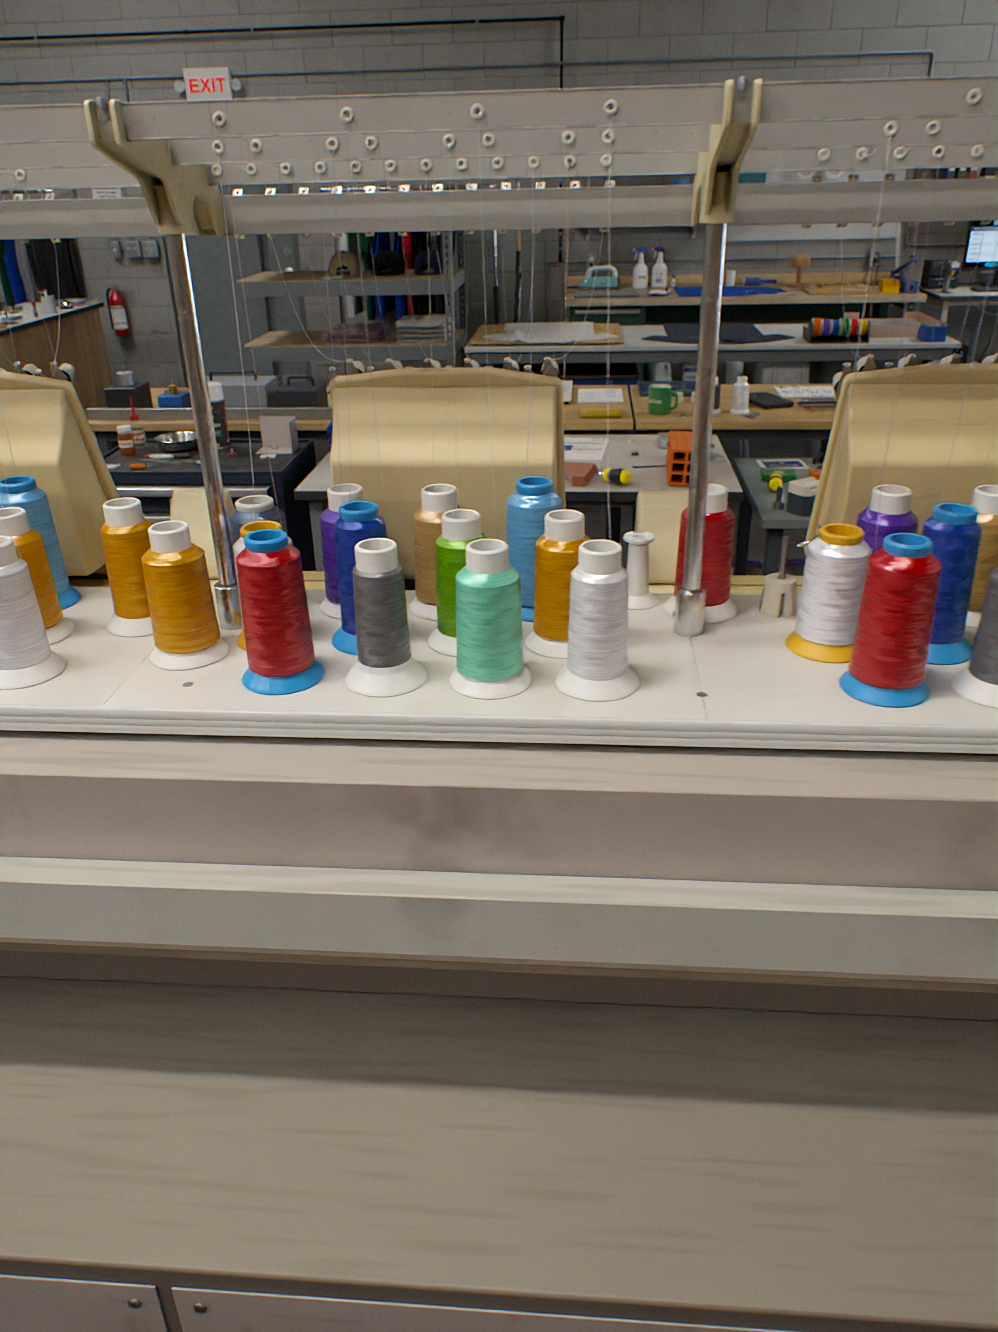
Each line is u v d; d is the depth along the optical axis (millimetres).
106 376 6856
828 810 742
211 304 7667
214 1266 727
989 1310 687
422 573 955
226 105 687
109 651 916
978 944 737
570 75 6691
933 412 950
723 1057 887
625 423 3480
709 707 797
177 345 7698
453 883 781
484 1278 715
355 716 800
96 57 6875
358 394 995
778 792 741
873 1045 895
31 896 794
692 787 749
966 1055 883
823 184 840
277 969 932
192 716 813
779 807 744
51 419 1024
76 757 808
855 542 832
